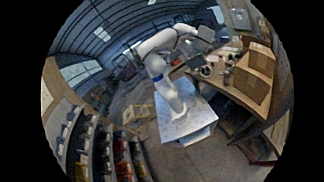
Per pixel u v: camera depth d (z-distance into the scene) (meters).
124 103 2.952
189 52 0.378
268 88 0.090
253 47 0.107
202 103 0.576
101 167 0.310
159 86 0.491
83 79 2.889
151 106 1.939
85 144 0.267
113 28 3.828
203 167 0.610
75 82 2.048
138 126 1.677
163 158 0.946
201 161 0.688
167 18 6.820
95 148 0.433
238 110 0.696
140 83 3.469
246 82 0.215
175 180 0.605
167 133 0.550
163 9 4.725
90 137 0.364
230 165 0.421
